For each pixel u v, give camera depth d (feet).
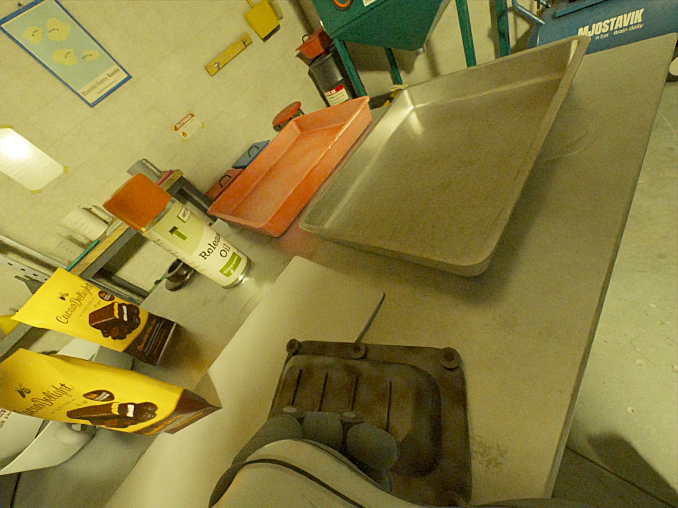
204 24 6.380
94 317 1.178
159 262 6.710
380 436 0.287
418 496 0.524
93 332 1.160
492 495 0.492
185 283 1.779
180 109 6.385
